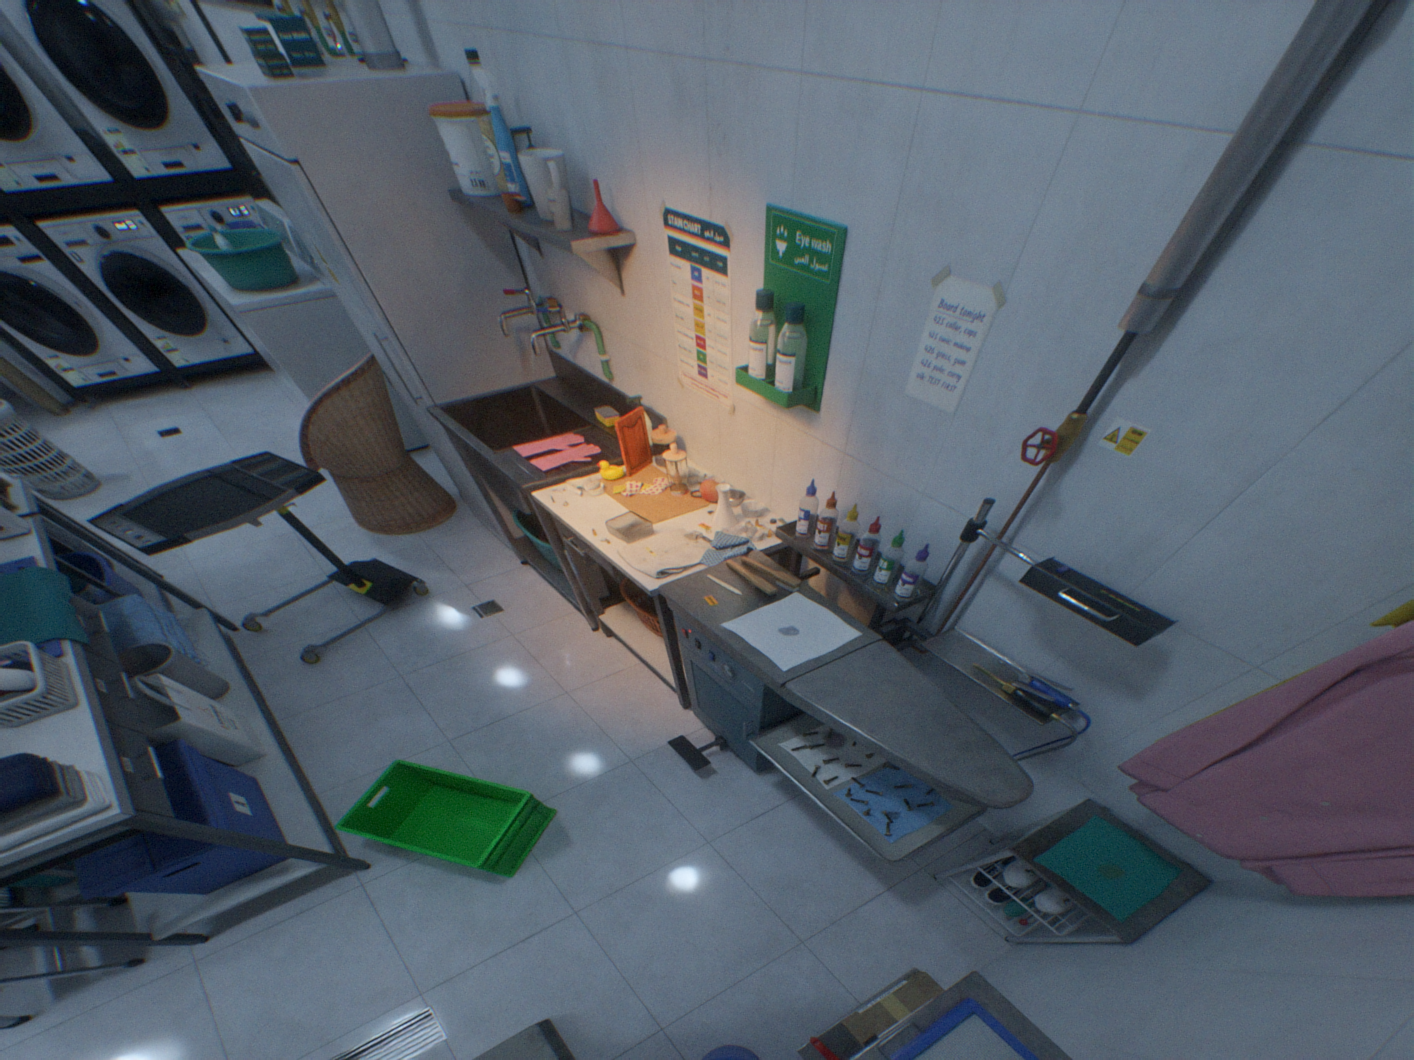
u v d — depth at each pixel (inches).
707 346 55.41
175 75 124.86
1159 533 35.04
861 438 48.32
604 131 47.21
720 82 37.03
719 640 54.45
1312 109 20.92
